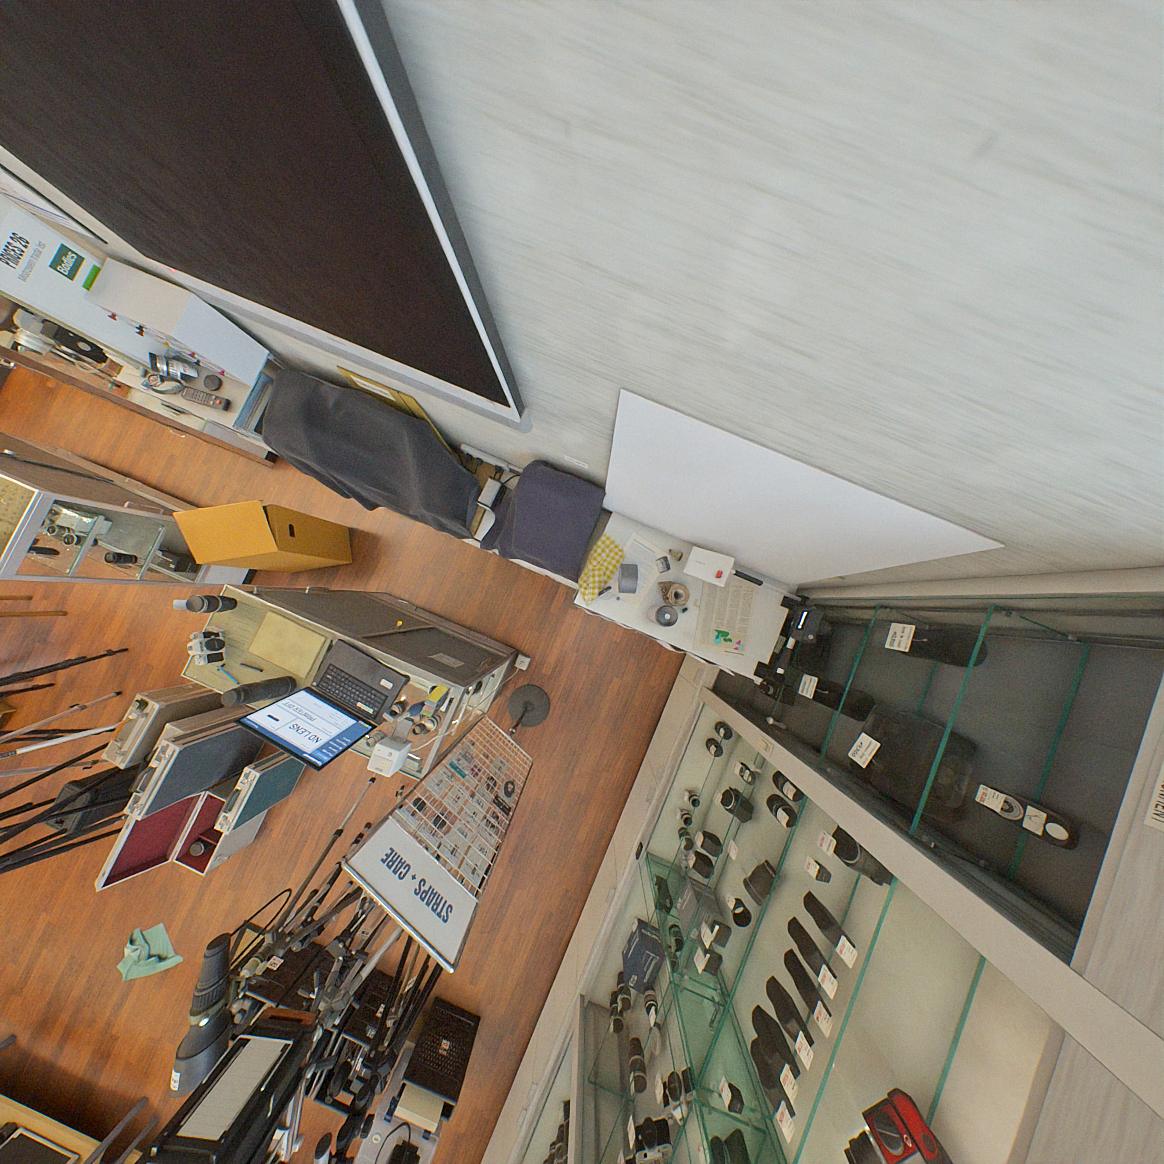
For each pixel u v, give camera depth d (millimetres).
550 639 2107
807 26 178
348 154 263
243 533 1602
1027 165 192
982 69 170
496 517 1177
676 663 2100
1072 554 474
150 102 290
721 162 241
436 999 1968
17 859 1339
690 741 1613
